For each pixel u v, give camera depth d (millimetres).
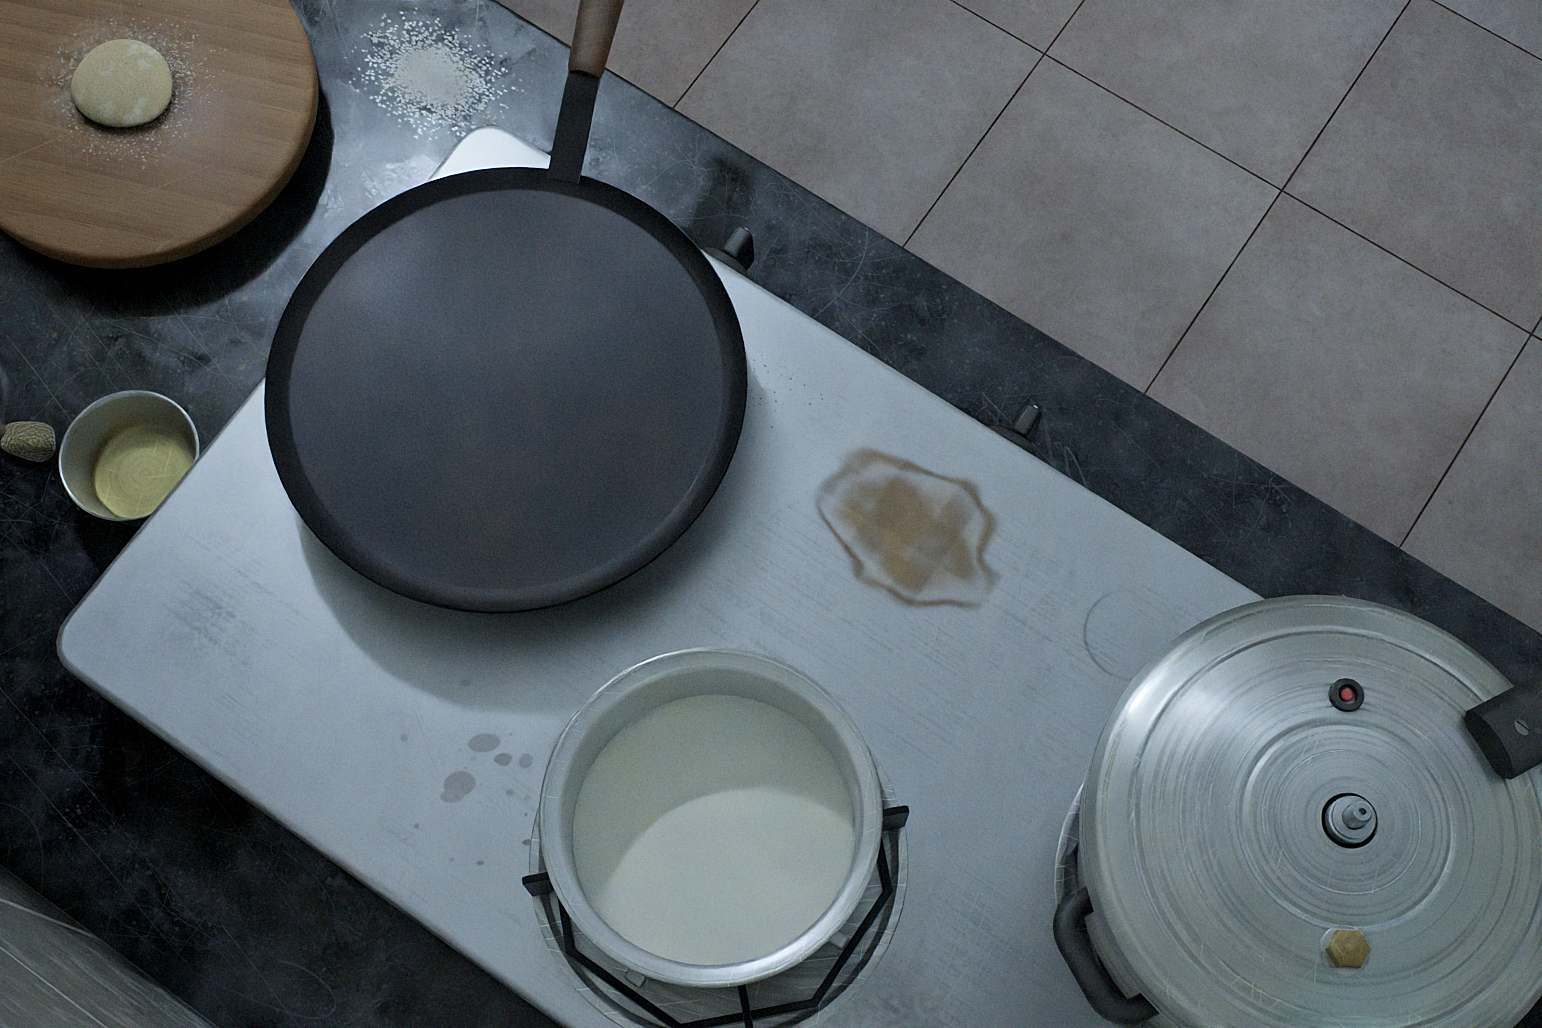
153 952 1124
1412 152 2219
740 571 1102
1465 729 875
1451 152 2218
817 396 1134
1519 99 2238
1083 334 2153
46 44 1260
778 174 1275
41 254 1261
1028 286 2171
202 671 1086
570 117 1120
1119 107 2239
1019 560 1102
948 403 1133
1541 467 2101
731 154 1280
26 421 1226
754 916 967
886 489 1115
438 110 1291
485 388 1085
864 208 2202
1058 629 1090
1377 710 874
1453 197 2201
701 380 1085
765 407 1132
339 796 1064
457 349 1093
